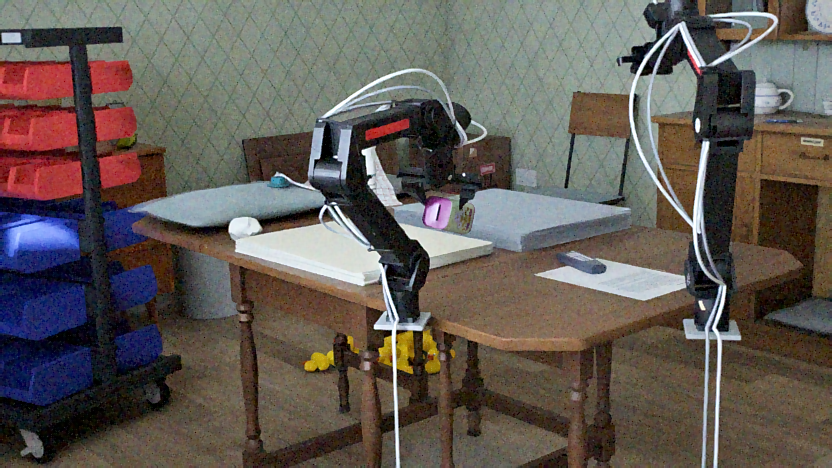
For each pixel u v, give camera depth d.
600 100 4.888
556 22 5.138
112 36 3.223
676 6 1.966
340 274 2.282
